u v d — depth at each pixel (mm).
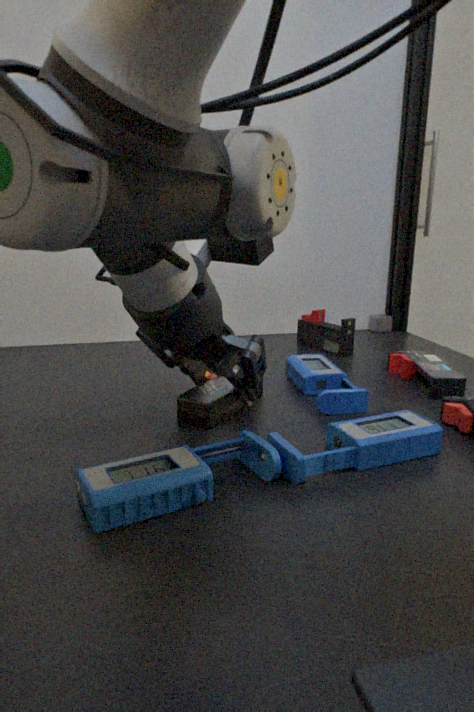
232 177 260
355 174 824
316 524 331
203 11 175
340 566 291
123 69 178
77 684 217
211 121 751
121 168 196
